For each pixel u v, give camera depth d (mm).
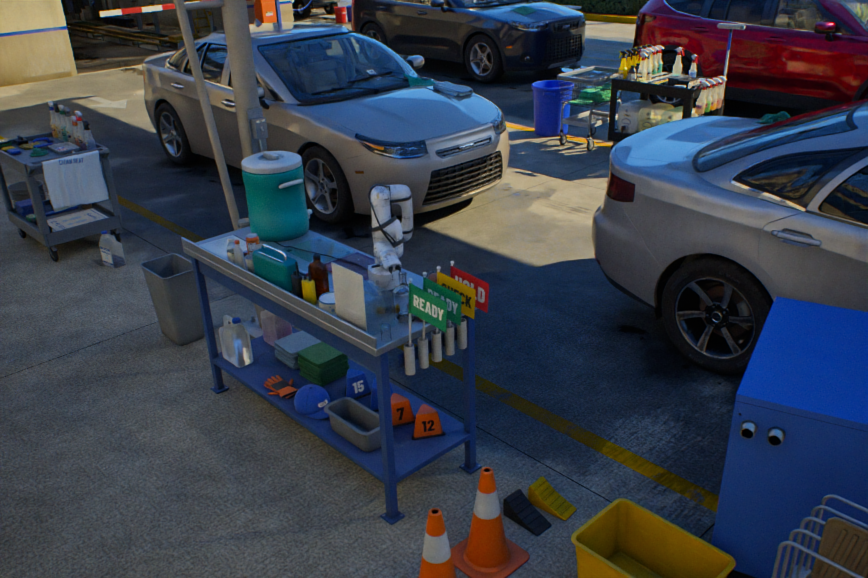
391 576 3241
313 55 8362
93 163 6248
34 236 6441
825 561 2295
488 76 12316
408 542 3413
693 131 5217
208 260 3989
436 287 3053
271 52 9175
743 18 10361
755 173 4153
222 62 8669
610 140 8540
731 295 4326
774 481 2814
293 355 4281
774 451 2767
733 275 4243
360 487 3754
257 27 8051
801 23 9708
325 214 6958
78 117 6341
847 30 8495
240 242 4180
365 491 3726
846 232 3769
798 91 9025
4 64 13606
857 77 8496
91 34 19854
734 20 10215
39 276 6170
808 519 2465
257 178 4026
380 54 14038
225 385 4600
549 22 11808
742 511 2930
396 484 3764
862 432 2583
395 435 3745
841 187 4056
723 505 2960
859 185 3990
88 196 6301
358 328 3162
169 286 4843
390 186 3324
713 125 5353
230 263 3813
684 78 7913
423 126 6600
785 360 2936
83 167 6203
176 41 16894
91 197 6319
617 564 3252
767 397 2722
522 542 3389
